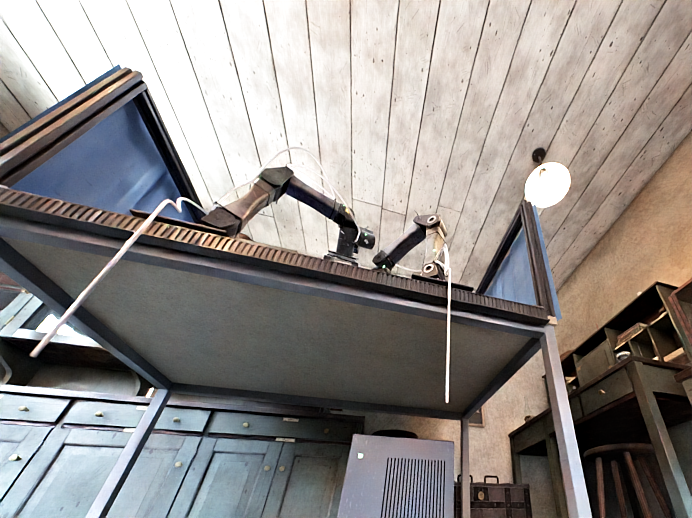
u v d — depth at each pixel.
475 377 1.270
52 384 1.657
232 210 0.854
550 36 1.502
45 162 0.756
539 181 1.892
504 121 1.811
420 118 1.793
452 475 0.898
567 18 1.450
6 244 0.661
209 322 0.920
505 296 1.456
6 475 1.163
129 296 0.816
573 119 1.806
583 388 1.569
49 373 1.677
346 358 1.119
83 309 0.852
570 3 1.409
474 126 1.831
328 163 2.005
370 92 1.684
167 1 1.389
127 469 1.105
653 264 1.988
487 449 2.266
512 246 1.470
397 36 1.495
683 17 1.451
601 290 2.445
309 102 1.720
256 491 1.376
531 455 2.300
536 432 1.987
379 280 0.770
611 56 1.568
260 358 1.112
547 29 1.481
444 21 1.454
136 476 1.277
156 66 1.581
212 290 0.800
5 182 0.648
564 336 2.853
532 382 2.718
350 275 0.752
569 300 2.862
